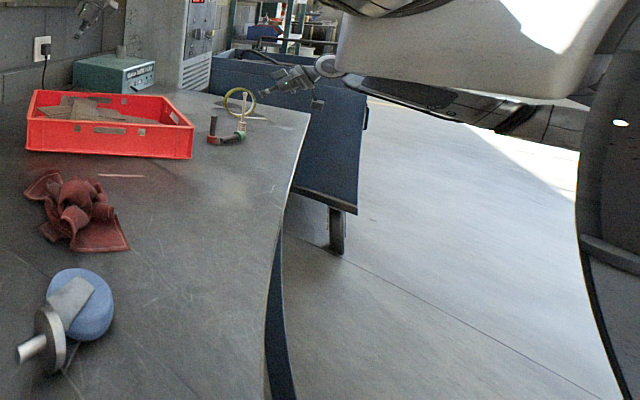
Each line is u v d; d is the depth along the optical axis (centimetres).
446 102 90.1
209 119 110.1
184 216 61.0
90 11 86.4
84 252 51.4
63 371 36.3
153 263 50.1
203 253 52.7
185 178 73.6
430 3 69.0
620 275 71.5
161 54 165.2
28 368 36.9
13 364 37.1
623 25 69.2
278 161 84.0
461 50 67.9
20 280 46.1
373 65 75.0
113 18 166.5
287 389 129.5
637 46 69.6
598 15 63.6
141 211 61.7
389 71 74.0
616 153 70.5
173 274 48.5
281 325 127.0
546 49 64.8
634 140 69.6
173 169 77.1
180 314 43.1
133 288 45.9
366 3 63.8
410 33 70.3
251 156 85.7
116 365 37.6
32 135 81.9
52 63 134.2
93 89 134.1
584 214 73.5
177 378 37.5
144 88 142.8
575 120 85.2
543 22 64.7
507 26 65.8
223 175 75.7
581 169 72.7
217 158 83.6
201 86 191.1
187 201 65.4
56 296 39.3
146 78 142.2
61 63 138.1
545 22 64.6
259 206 65.4
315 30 778.3
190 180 72.9
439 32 68.6
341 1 65.9
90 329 37.9
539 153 392.5
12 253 50.7
